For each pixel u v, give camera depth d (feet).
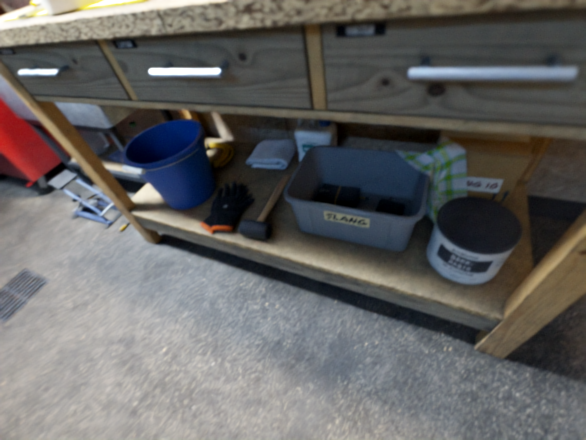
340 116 1.527
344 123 3.772
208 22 1.323
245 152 4.362
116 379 3.140
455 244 2.187
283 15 1.168
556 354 2.605
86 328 3.636
